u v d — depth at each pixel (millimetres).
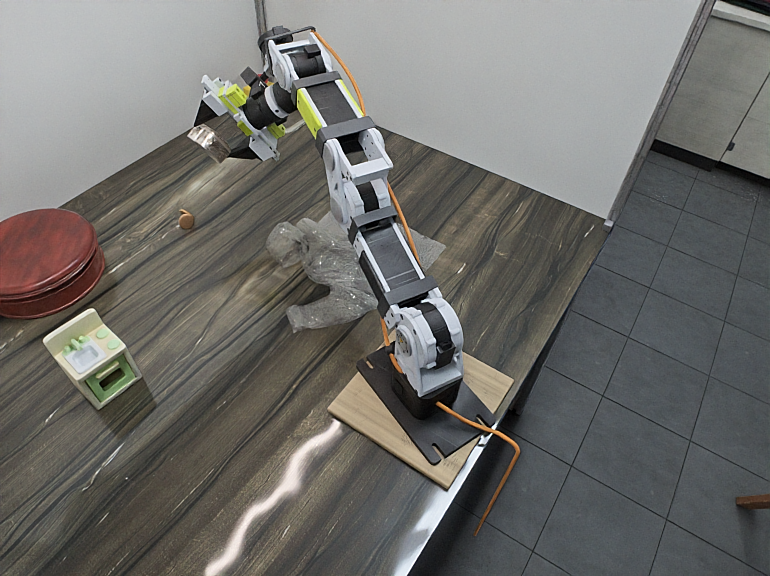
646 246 2325
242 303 991
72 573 680
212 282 1022
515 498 1581
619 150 1069
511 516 1545
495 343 950
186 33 1224
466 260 1084
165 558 699
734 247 2343
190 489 761
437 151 1332
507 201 1212
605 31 947
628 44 939
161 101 1252
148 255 1063
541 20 1000
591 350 1947
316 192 1210
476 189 1237
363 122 783
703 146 2658
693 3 844
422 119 1304
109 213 1142
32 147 1043
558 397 1813
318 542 720
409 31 1174
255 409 849
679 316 2067
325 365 908
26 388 857
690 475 1641
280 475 780
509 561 1463
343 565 702
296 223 1139
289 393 870
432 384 777
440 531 1512
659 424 1756
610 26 938
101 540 709
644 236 2368
